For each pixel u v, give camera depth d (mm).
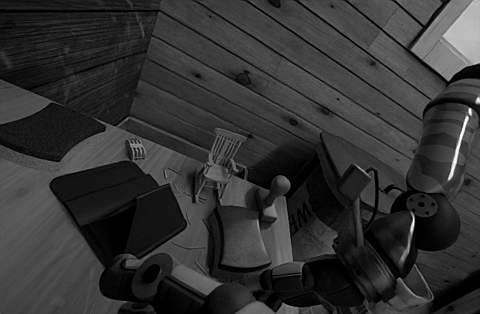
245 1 729
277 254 330
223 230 281
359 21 773
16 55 340
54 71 427
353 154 847
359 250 188
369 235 201
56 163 246
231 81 857
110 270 79
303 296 217
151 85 851
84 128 288
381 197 658
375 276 177
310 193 812
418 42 801
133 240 217
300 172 1015
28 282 179
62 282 189
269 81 864
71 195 241
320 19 768
